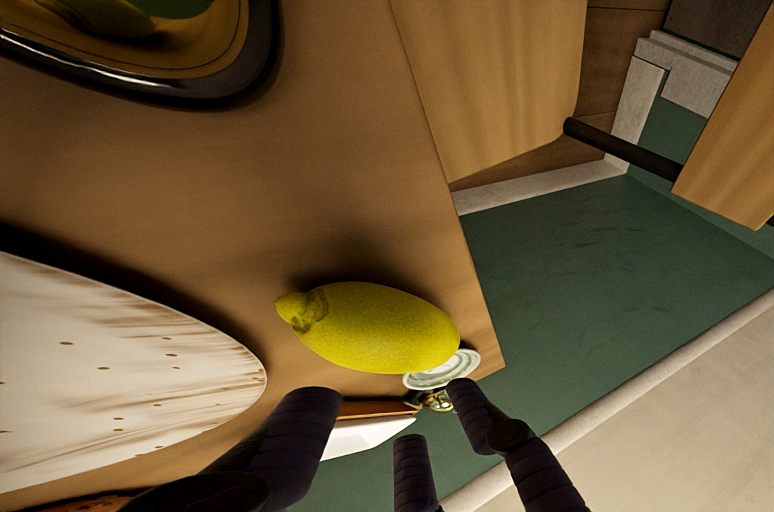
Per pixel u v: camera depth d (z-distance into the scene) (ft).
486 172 2.187
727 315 1.914
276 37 0.187
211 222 0.278
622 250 2.117
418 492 0.262
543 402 1.425
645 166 1.026
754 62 0.655
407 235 0.415
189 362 0.365
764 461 1.420
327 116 0.256
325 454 0.783
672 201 2.566
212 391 0.428
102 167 0.213
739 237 2.385
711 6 1.704
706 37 1.810
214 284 0.329
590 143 1.085
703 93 1.877
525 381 1.470
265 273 0.350
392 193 0.349
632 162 1.047
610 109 2.302
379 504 1.118
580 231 2.167
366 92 0.257
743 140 0.788
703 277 2.082
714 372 1.658
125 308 0.267
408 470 0.285
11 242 0.221
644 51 1.947
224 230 0.289
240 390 0.451
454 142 0.924
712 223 2.464
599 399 1.472
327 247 0.364
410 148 0.316
